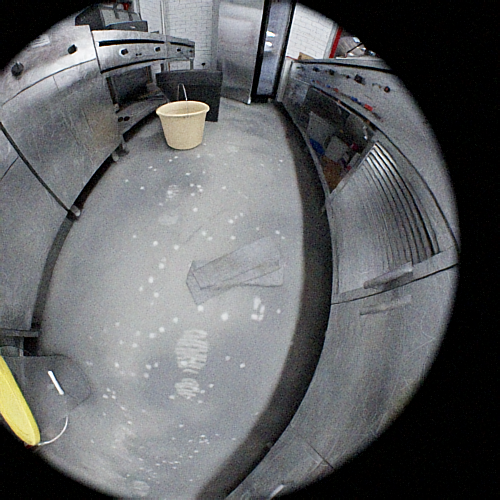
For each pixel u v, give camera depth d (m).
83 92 0.290
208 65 1.192
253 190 0.720
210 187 0.721
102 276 0.564
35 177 0.309
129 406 0.354
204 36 0.654
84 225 0.653
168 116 0.592
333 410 0.126
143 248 0.609
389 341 0.099
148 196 0.704
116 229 0.641
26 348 0.367
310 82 0.472
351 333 0.252
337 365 0.238
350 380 0.152
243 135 0.932
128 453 0.193
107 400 0.352
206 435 0.298
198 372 0.437
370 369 0.111
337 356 0.261
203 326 0.503
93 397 0.346
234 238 0.624
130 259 0.592
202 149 0.843
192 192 0.709
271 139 0.939
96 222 0.657
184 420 0.340
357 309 0.268
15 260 0.291
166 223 0.649
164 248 0.609
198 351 0.469
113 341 0.470
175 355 0.462
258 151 0.855
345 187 0.425
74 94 0.259
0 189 0.168
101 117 0.485
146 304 0.530
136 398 0.377
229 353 0.464
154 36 0.276
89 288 0.543
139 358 0.452
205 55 1.009
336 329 0.330
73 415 0.256
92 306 0.516
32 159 0.261
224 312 0.521
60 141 0.349
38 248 0.412
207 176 0.750
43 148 0.287
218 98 0.776
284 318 0.503
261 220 0.656
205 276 0.558
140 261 0.589
